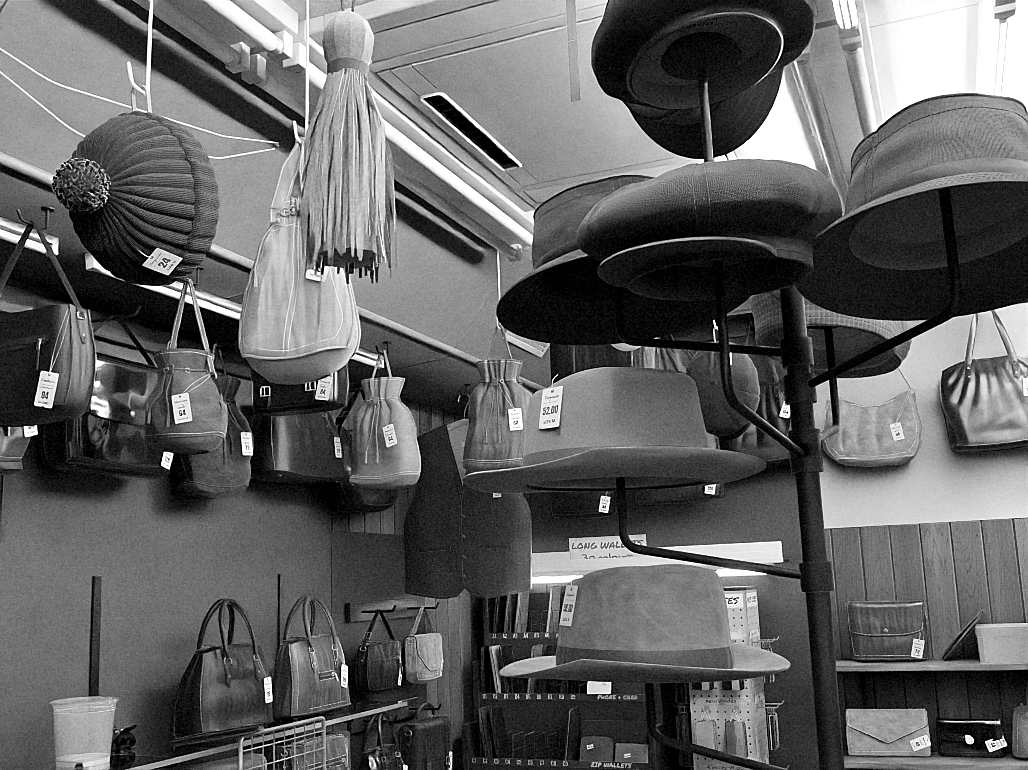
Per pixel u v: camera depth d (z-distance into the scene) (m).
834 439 3.566
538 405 1.140
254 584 2.792
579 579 1.167
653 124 1.443
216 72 1.919
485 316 3.251
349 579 3.233
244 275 2.308
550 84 2.036
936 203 1.054
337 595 3.161
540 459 1.104
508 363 2.799
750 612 3.448
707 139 1.087
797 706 3.574
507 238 2.918
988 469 3.459
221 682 2.347
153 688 2.402
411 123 2.179
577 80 1.648
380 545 3.430
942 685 3.411
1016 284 1.013
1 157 1.676
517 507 3.413
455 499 3.500
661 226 0.867
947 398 3.426
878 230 1.063
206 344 2.153
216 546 2.664
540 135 2.270
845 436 3.536
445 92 2.054
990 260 1.012
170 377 2.099
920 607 3.338
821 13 1.791
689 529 3.815
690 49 1.078
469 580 3.434
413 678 3.376
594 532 3.955
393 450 2.804
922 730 3.310
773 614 3.654
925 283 1.061
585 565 3.727
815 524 1.077
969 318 3.557
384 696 3.351
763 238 0.888
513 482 1.111
